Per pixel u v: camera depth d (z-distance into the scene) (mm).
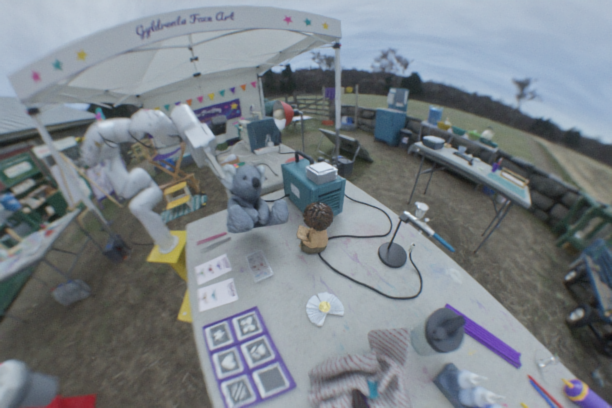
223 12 697
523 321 530
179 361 706
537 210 1293
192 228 599
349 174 2310
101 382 433
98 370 484
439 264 398
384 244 473
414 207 1753
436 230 1441
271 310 361
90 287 1007
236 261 476
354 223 568
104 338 675
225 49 2227
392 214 589
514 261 929
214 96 3187
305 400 204
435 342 192
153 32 564
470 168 964
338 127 1918
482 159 2073
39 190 1783
